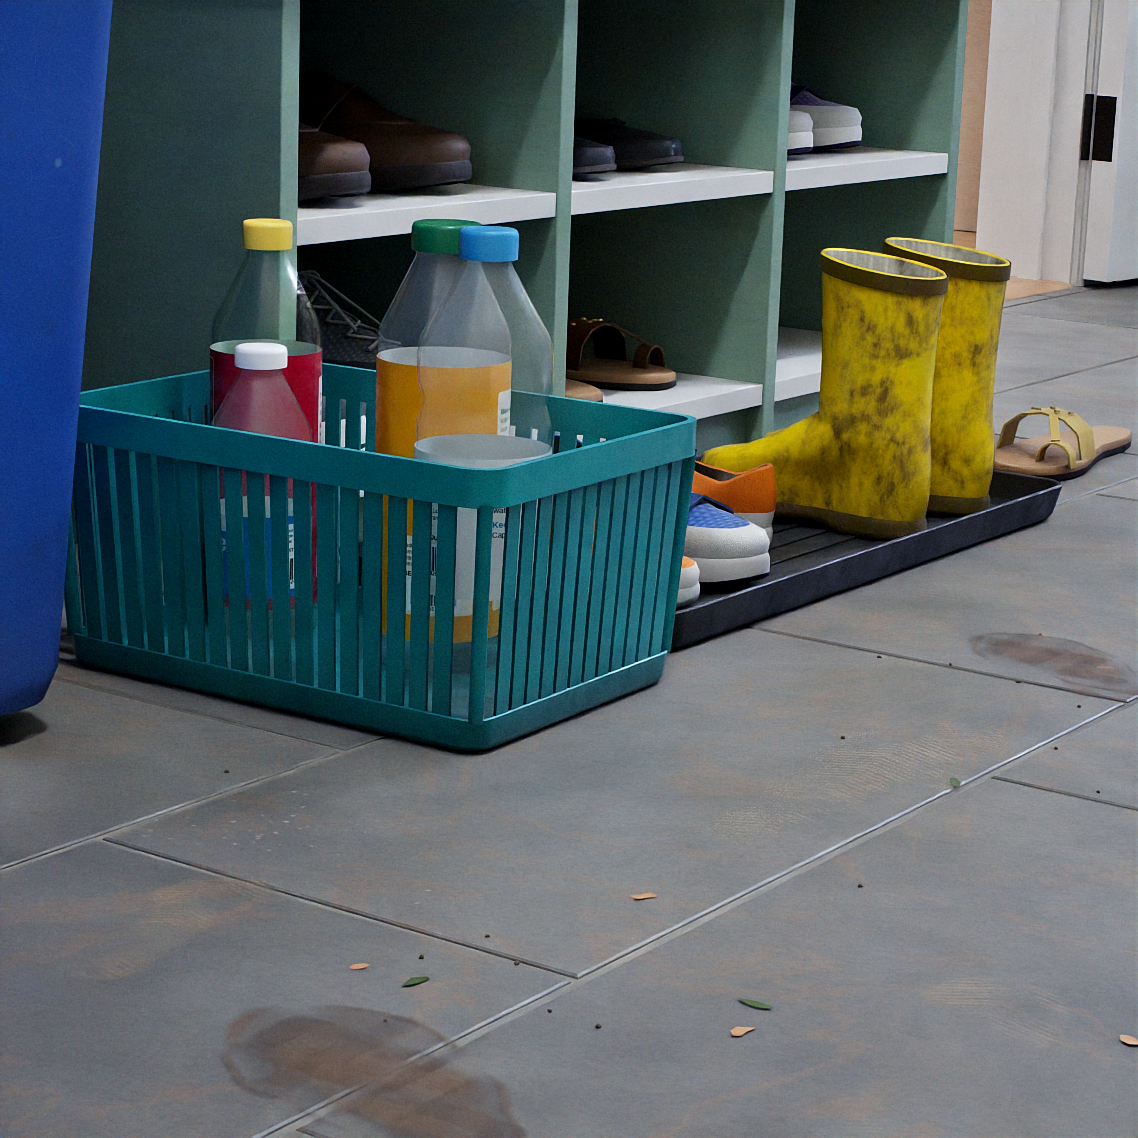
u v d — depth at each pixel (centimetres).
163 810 146.7
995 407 281.9
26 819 144.4
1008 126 384.5
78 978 123.2
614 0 250.5
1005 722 168.6
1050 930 133.4
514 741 161.2
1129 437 260.7
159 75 194.4
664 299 252.8
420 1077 113.7
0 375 148.7
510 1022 120.0
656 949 129.2
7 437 150.2
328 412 187.4
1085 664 182.8
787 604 193.0
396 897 134.8
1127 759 161.8
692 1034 119.4
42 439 152.4
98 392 173.7
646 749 160.5
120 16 195.6
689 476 171.8
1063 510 232.1
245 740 159.6
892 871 141.0
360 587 187.7
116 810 146.4
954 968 128.0
